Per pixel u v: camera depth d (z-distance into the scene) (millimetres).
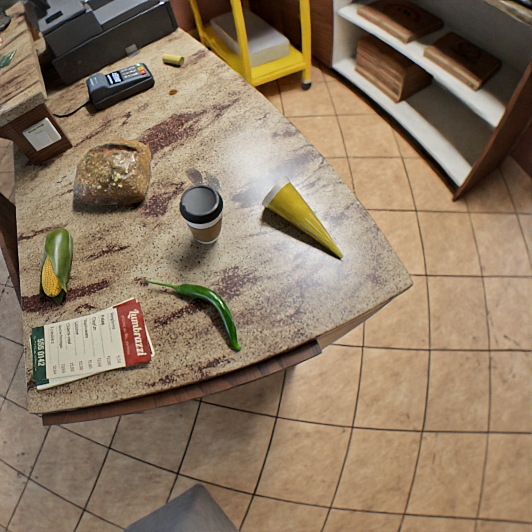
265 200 413
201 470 835
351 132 1112
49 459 1157
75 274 590
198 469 843
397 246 780
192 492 715
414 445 403
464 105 614
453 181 645
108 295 528
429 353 523
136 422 1077
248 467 749
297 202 375
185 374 385
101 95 790
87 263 589
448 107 685
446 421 355
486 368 316
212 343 388
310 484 581
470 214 562
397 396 542
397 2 721
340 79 1260
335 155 1127
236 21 1162
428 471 312
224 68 651
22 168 873
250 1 1674
